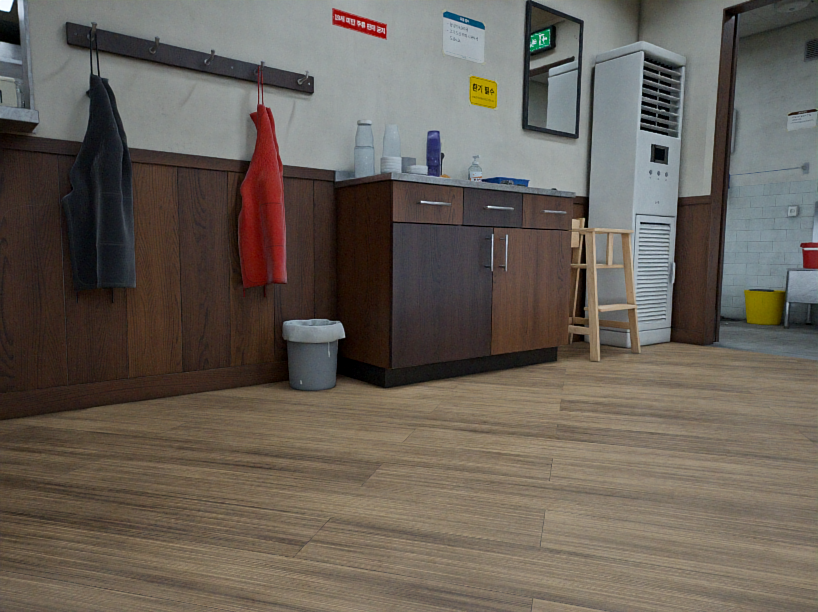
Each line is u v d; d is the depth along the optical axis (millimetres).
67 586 1048
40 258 2090
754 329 4750
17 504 1381
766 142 5321
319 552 1161
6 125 1930
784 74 5195
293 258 2671
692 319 3916
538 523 1294
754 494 1474
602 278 3820
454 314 2690
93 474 1561
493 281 2826
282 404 2274
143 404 2265
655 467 1645
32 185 2061
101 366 2232
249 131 2503
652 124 3766
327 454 1717
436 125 3109
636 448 1802
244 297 2546
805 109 5084
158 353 2351
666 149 3788
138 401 2310
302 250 2695
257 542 1199
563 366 3099
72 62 2104
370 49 2830
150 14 2243
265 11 2507
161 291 2339
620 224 3702
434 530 1255
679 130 3872
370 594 1021
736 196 5531
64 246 2130
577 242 3723
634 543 1213
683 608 997
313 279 2741
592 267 3243
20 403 2084
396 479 1533
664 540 1228
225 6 2406
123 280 2104
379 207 2509
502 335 2893
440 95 3109
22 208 2049
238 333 2542
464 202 2674
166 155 2307
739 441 1888
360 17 2784
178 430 1940
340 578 1070
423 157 3073
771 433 1979
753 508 1393
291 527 1264
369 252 2584
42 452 1730
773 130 5275
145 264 2296
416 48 2993
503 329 2894
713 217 3811
